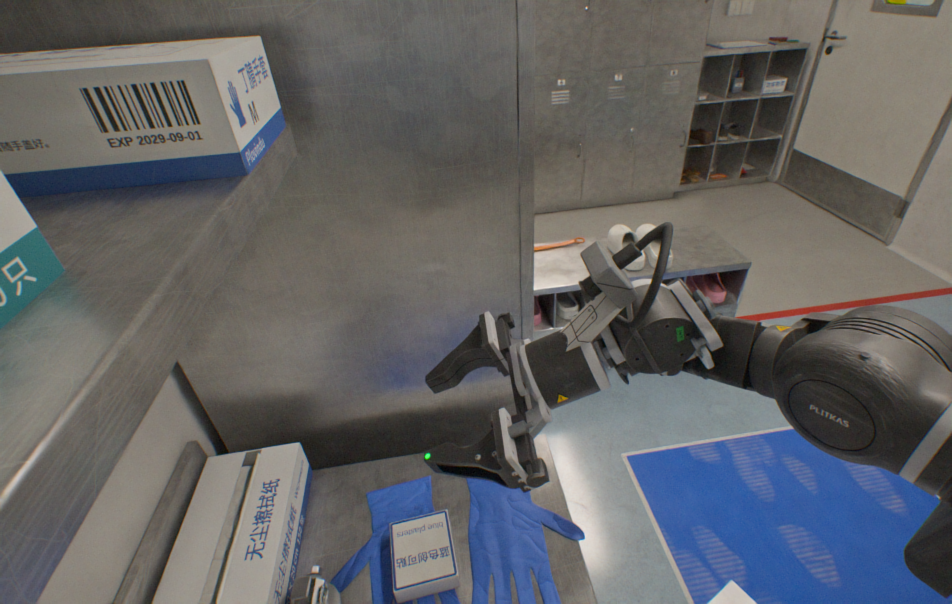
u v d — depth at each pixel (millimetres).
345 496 675
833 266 2636
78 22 414
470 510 646
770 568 1362
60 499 139
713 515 1499
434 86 486
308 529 638
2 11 403
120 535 516
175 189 302
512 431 330
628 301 324
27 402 150
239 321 606
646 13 2735
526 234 600
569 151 3125
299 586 520
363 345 656
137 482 553
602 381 355
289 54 451
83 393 154
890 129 2692
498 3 453
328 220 548
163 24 424
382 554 603
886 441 328
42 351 171
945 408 309
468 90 493
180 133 296
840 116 3002
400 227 566
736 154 3559
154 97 283
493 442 341
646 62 2885
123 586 491
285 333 626
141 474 561
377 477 698
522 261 621
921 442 314
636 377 2015
